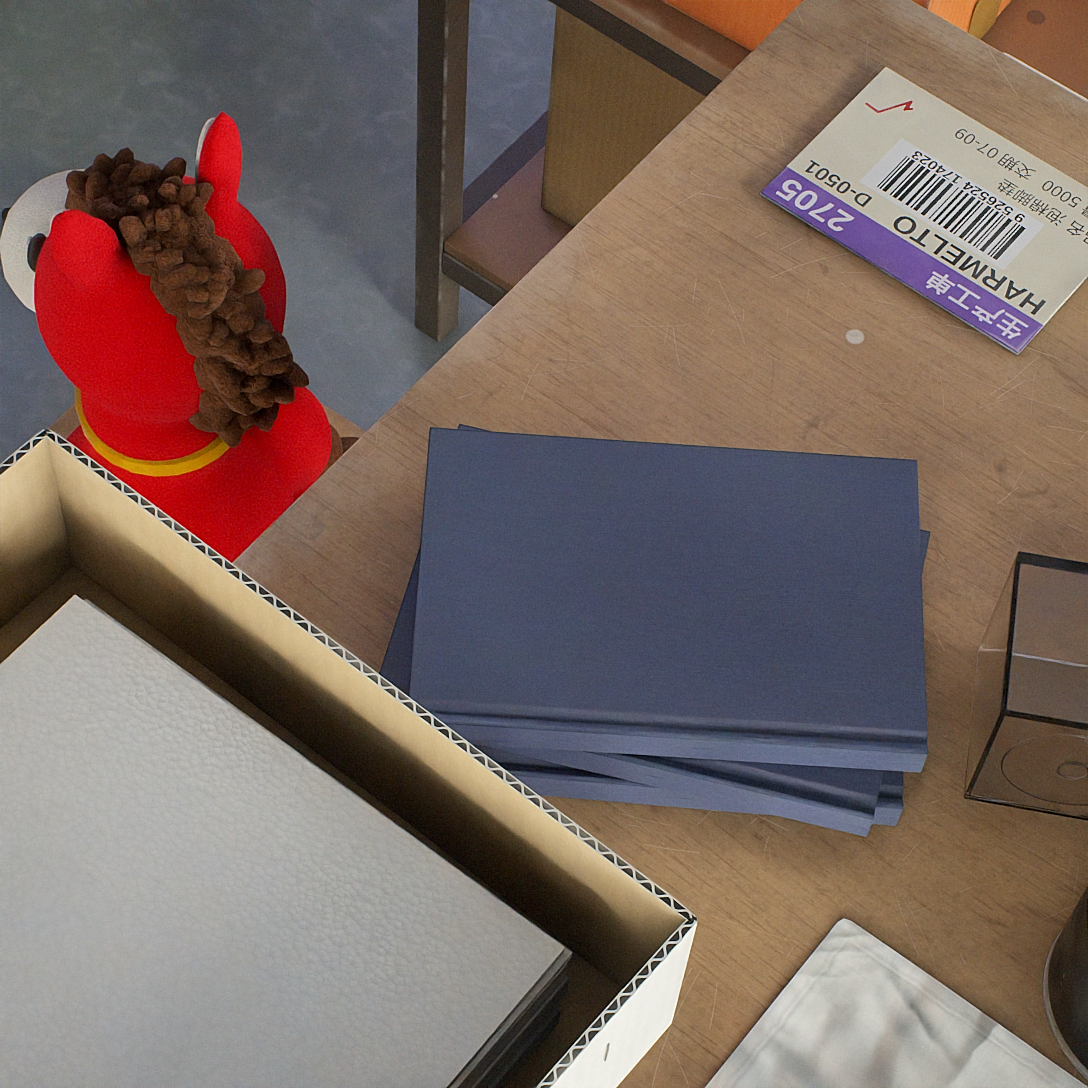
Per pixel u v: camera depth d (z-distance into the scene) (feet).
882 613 3.456
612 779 3.429
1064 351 3.925
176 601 2.899
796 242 4.000
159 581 2.891
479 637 3.394
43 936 2.595
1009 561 3.721
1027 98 4.184
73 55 7.883
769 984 3.354
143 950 2.595
